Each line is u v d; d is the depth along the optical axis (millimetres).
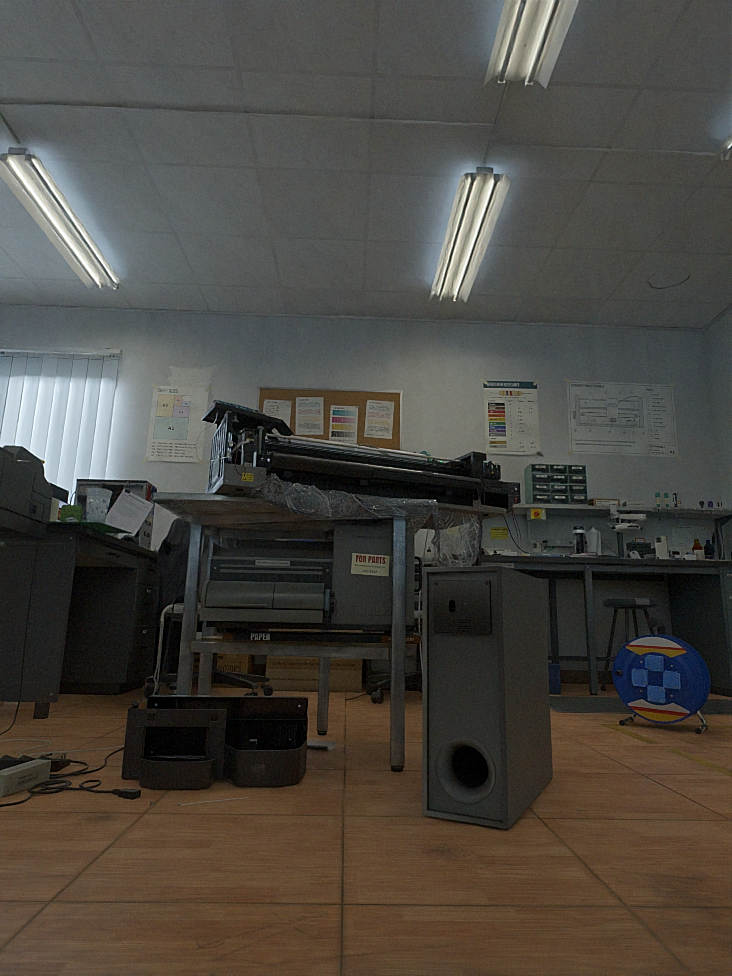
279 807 1288
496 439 4664
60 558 2469
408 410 4698
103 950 720
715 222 3639
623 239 3817
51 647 2393
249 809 1270
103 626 3159
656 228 3705
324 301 4630
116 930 767
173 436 4588
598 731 2322
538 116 2911
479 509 1926
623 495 4606
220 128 3022
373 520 1900
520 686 1334
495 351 4828
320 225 3744
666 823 1237
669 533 4554
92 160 3250
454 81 2733
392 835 1133
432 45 2565
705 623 3867
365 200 3514
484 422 4696
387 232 3798
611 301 4543
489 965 706
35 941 737
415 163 3224
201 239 3907
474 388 4755
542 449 4664
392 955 723
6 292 4599
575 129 2982
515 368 4802
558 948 747
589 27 2474
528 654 1426
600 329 4900
